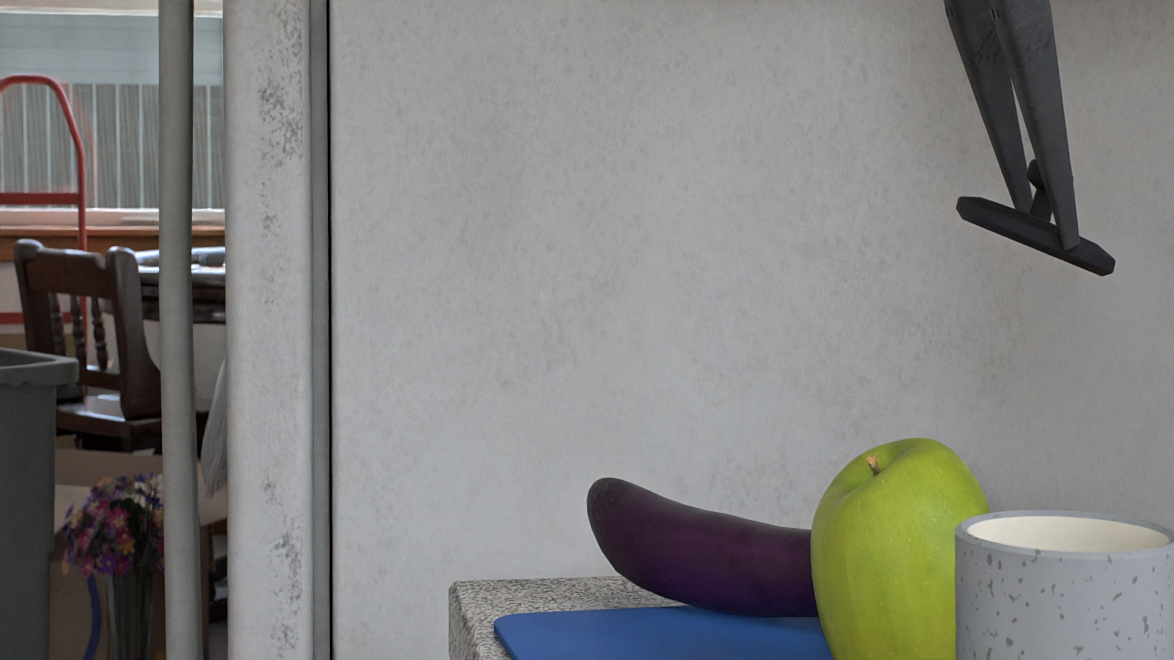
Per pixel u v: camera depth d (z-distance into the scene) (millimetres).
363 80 1346
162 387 1768
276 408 1350
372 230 1353
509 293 1369
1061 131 984
